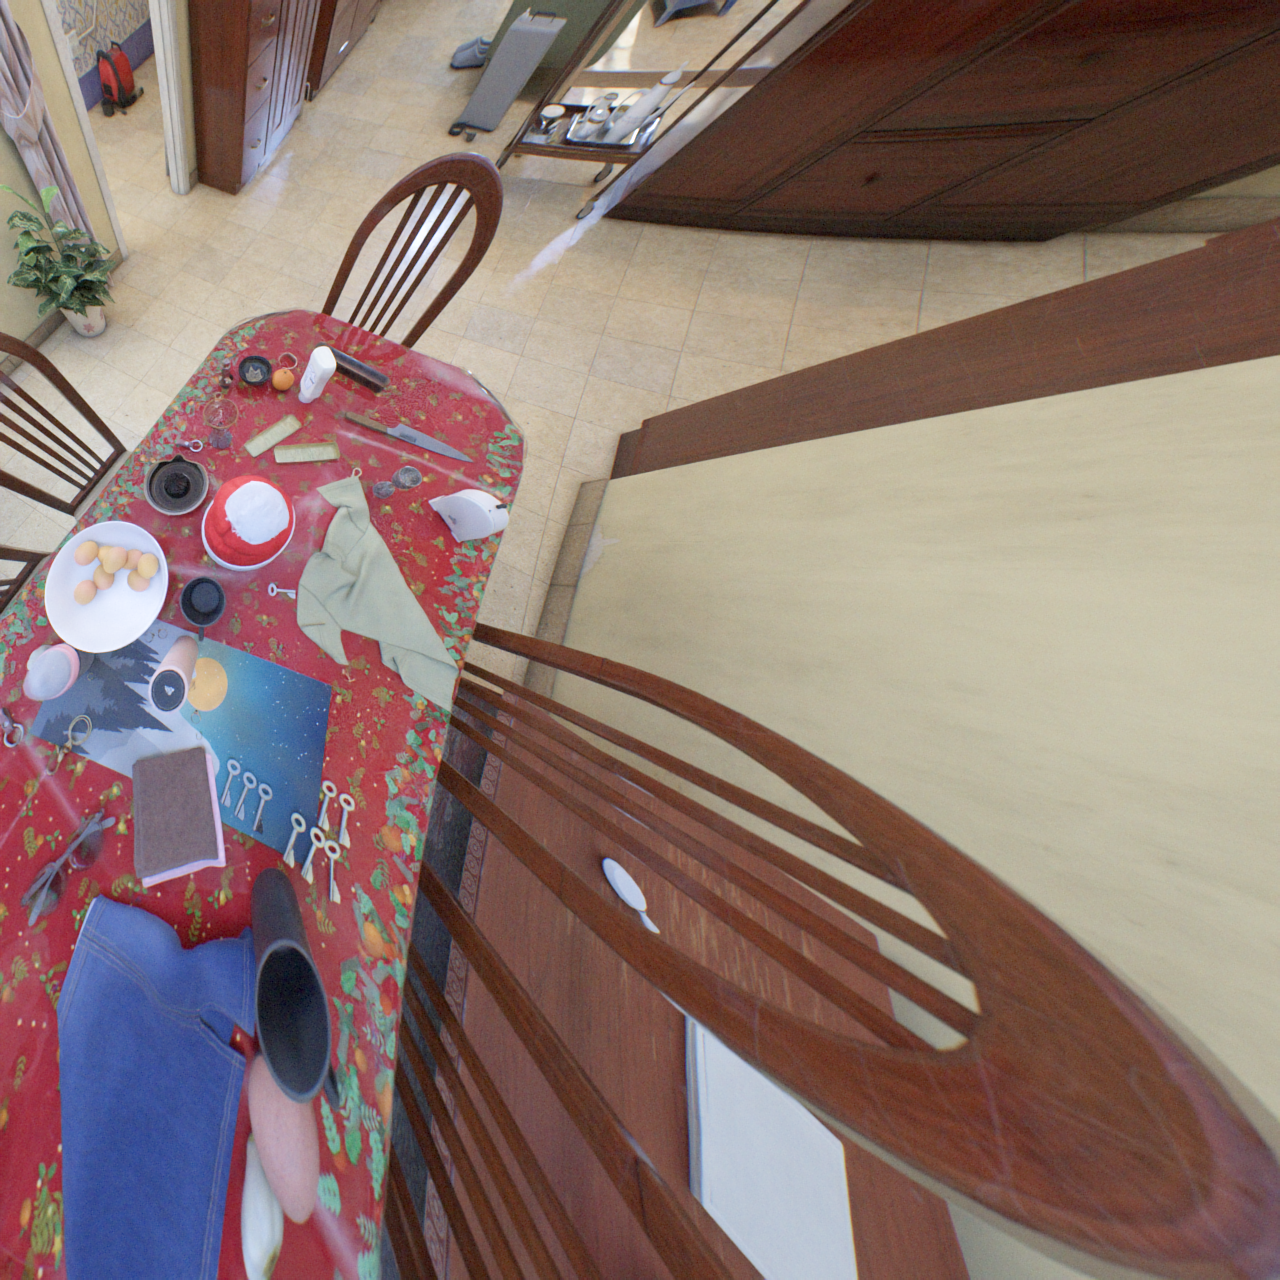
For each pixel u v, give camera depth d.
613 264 1.897
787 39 1.652
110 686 0.540
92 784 0.497
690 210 1.888
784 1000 0.600
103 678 0.545
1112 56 1.483
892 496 0.853
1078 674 0.656
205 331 1.836
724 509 1.028
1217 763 0.593
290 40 2.004
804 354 1.630
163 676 0.376
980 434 0.841
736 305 1.749
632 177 2.004
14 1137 0.410
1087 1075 0.261
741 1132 0.556
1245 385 0.735
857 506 0.874
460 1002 0.587
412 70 2.738
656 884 0.630
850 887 0.311
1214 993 0.549
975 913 0.287
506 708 0.505
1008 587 0.721
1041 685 0.664
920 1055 0.279
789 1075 0.293
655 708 0.904
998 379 0.923
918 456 0.868
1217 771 0.591
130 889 0.459
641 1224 0.336
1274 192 1.669
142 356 1.779
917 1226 0.556
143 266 2.054
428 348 1.740
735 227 1.916
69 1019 0.416
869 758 0.706
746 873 0.333
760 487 1.004
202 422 0.733
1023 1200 0.258
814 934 0.310
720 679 0.855
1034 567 0.720
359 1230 0.387
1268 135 1.543
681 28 2.608
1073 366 0.879
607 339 1.714
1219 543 0.665
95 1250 0.381
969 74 1.532
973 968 0.281
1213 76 1.489
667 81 1.721
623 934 0.350
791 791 0.735
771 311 1.725
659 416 1.414
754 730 0.361
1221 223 1.718
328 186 2.292
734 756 0.792
